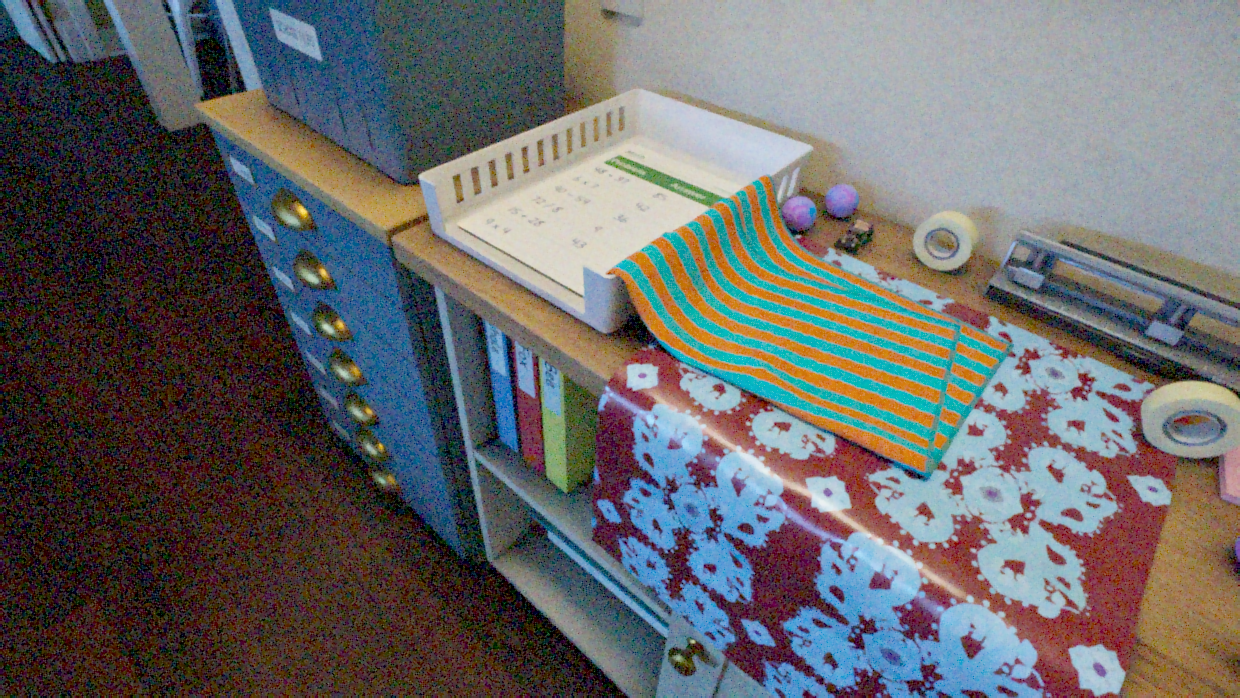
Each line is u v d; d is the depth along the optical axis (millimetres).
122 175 2314
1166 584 389
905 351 539
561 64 815
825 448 452
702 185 745
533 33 759
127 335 1664
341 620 1119
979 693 373
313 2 673
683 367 511
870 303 590
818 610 442
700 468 465
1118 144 558
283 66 811
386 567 1197
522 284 596
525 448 882
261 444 1407
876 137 697
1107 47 532
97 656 1062
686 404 481
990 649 363
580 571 1107
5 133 2548
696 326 547
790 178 689
